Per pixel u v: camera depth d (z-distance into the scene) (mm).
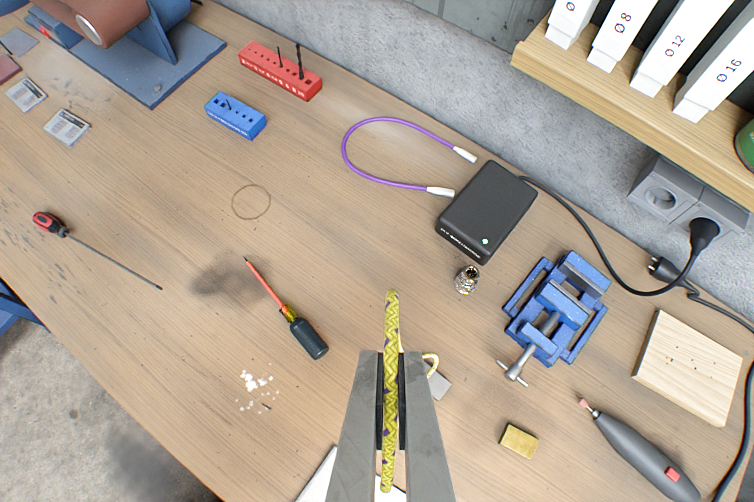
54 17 751
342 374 647
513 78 655
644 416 630
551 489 589
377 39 767
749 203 392
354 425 135
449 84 750
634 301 702
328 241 728
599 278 667
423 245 730
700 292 711
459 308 691
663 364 644
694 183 551
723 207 539
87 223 728
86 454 1357
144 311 672
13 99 829
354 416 139
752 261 615
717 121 423
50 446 1359
